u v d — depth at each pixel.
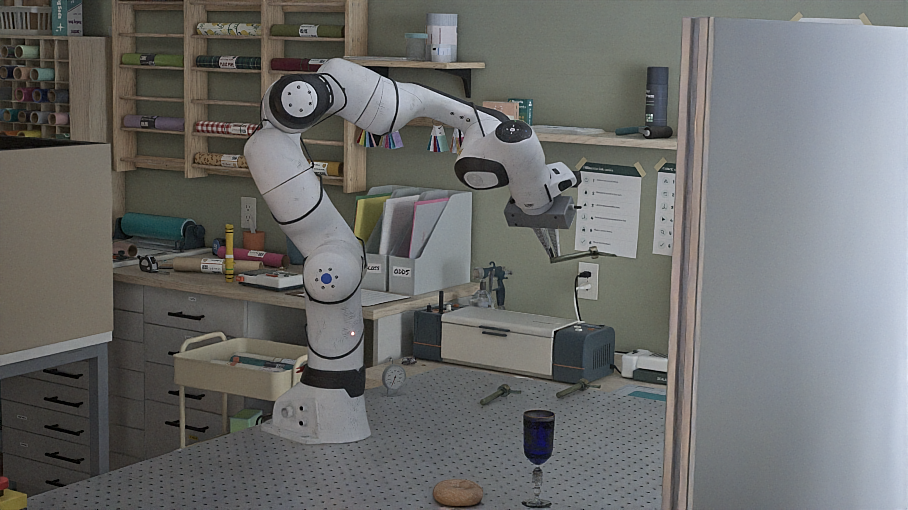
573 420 3.072
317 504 2.491
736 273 1.588
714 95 1.492
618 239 4.566
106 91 5.587
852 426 1.993
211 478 2.623
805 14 4.163
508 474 2.683
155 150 5.606
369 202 4.747
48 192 4.152
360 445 2.853
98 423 4.430
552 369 4.182
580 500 2.541
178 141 5.536
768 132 1.627
